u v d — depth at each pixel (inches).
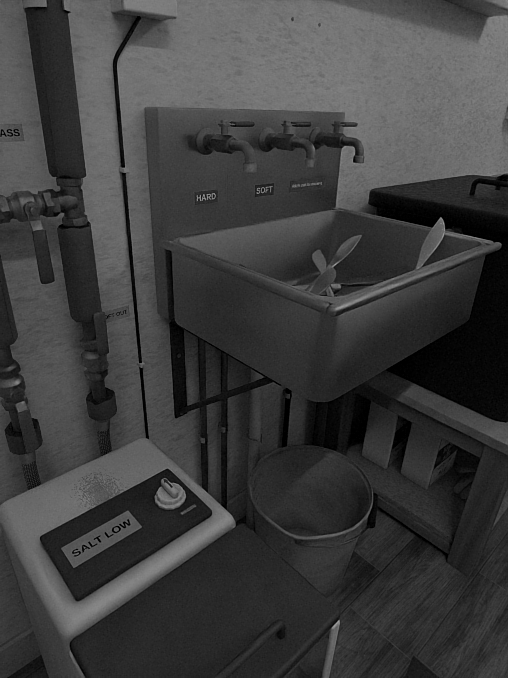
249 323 26.38
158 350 35.52
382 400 47.77
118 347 32.94
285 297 22.96
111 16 25.00
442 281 28.83
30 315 27.83
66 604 21.89
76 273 26.14
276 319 24.58
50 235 26.98
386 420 52.72
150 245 31.80
